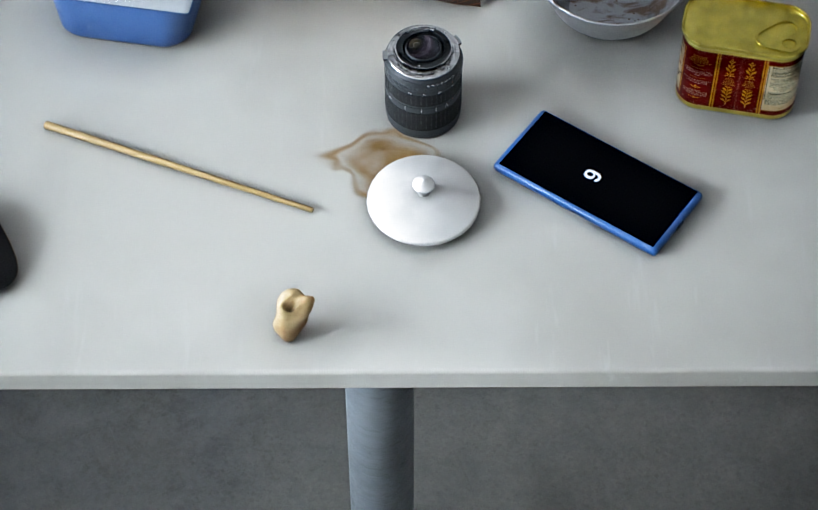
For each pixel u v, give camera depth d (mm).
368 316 1749
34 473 2523
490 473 2518
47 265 1780
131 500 2502
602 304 1753
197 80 1892
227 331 1742
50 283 1770
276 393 2583
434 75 1793
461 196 1799
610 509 2489
